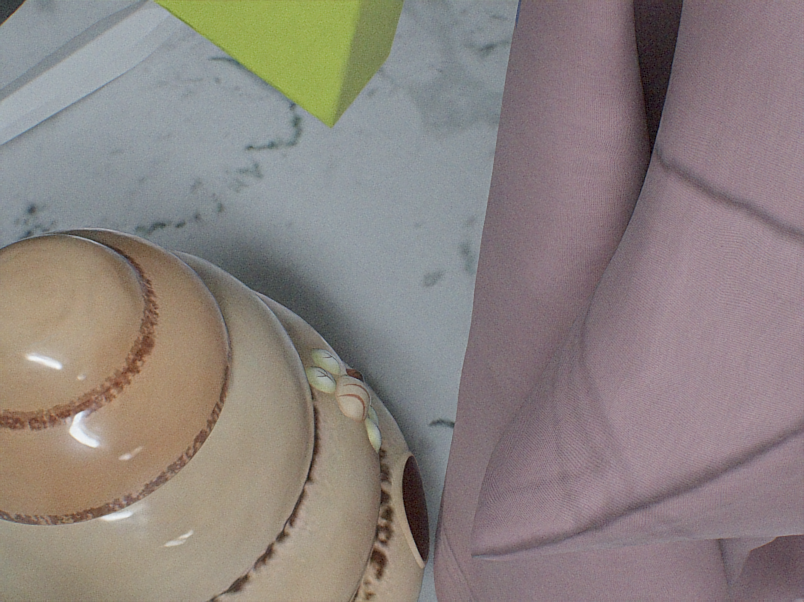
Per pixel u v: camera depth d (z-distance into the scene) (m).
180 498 0.381
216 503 0.383
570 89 0.268
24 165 0.522
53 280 0.371
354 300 0.487
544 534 0.266
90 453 0.371
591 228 0.280
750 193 0.241
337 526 0.405
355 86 0.129
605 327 0.258
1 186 0.519
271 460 0.390
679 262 0.248
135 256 0.388
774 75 0.236
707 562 0.321
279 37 0.125
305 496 0.403
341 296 0.489
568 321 0.289
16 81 0.526
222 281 0.407
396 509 0.430
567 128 0.272
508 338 0.306
